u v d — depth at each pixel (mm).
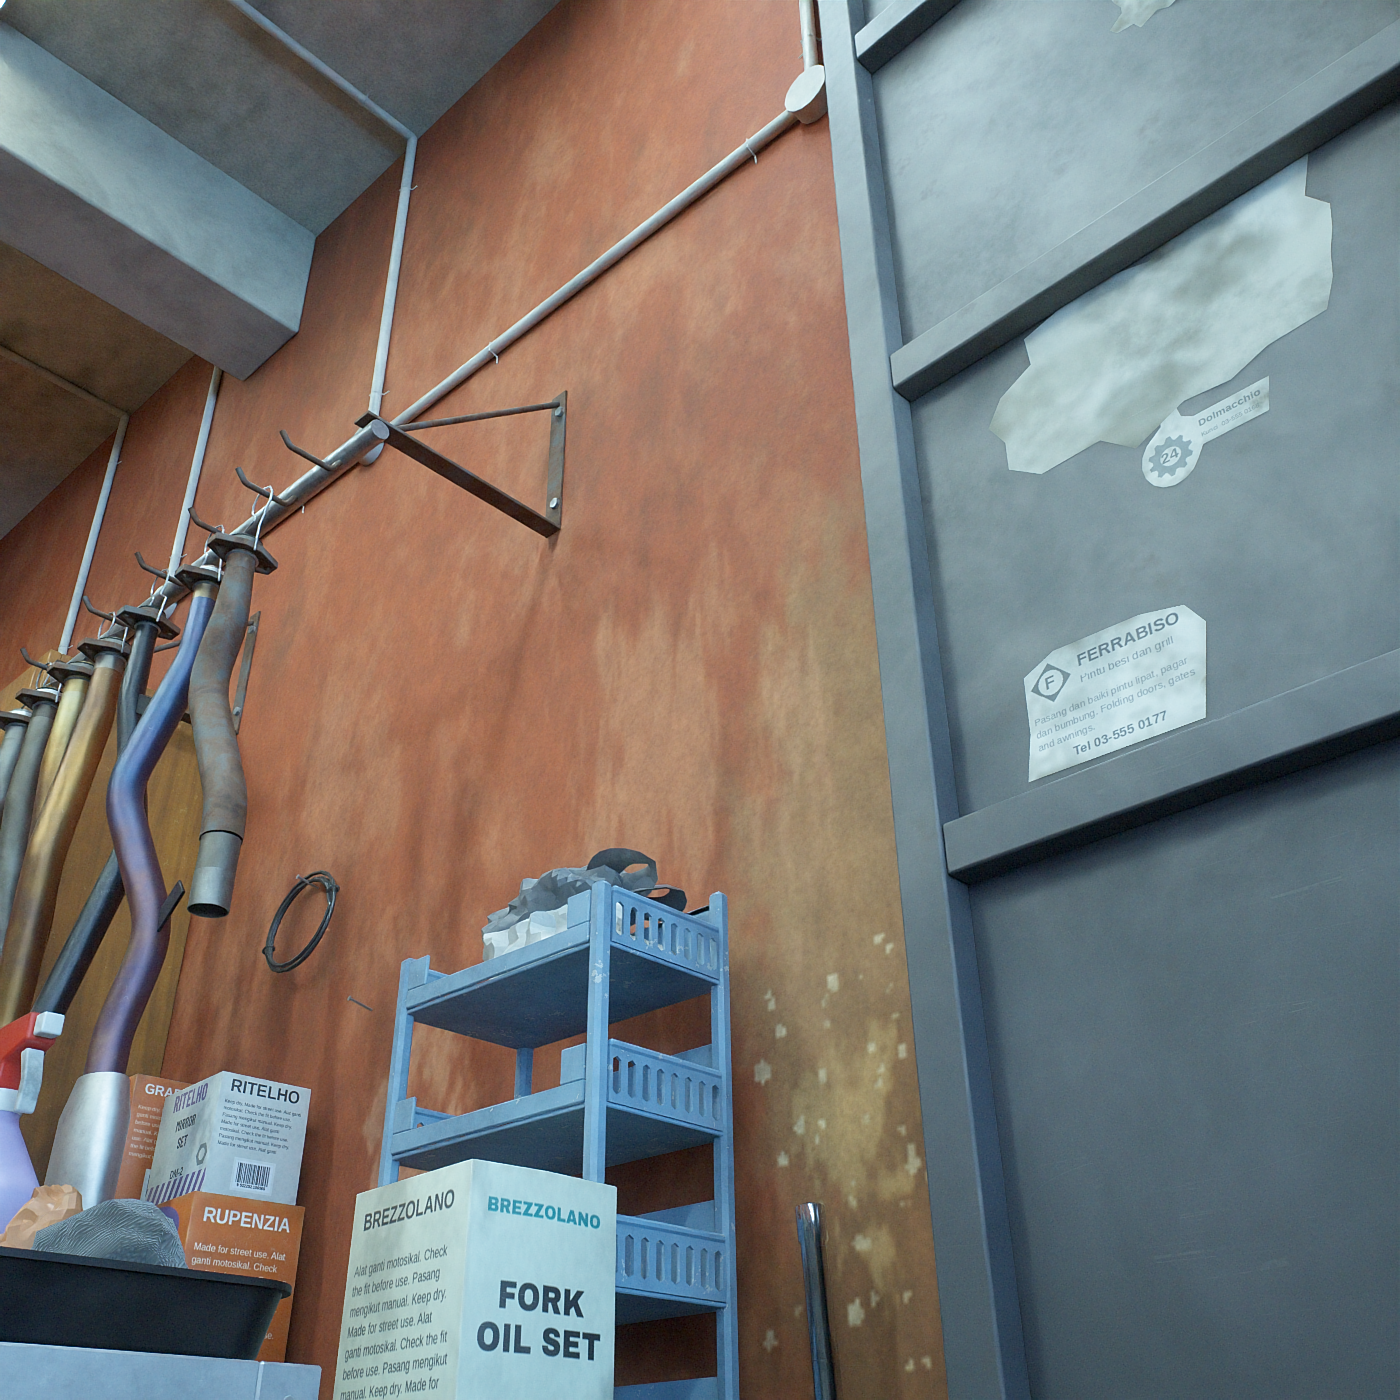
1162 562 1010
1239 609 951
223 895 1429
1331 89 1023
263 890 2109
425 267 2588
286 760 2220
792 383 1665
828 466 1560
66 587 3393
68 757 1810
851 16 1547
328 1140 1741
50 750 1903
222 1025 2038
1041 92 1305
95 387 3485
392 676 2082
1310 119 1027
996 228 1280
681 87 2148
